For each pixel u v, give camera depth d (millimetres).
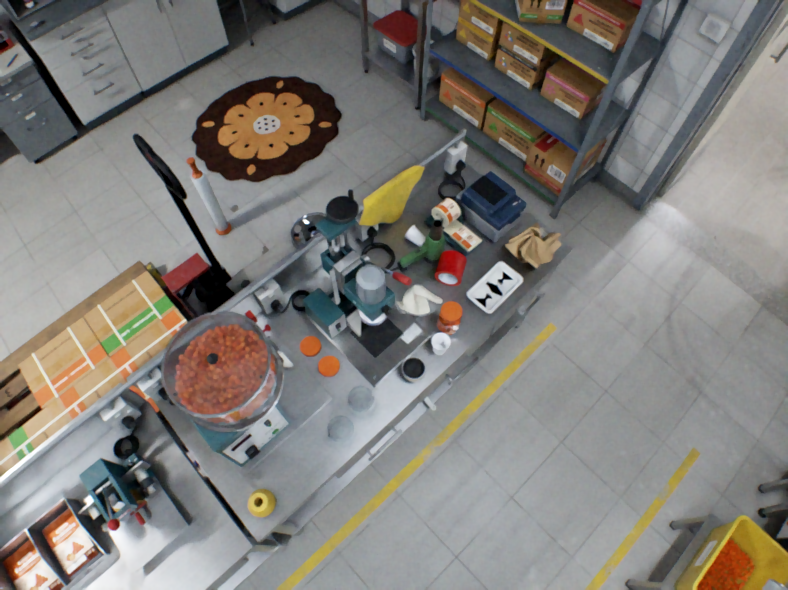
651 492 2519
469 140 3455
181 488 1714
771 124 3788
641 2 1983
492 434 2658
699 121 2665
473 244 2146
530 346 2890
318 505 2298
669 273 3127
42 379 2349
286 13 4221
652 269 3139
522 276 2125
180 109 3752
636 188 3257
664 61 2568
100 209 3311
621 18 2296
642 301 3033
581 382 2794
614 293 3056
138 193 3374
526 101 2941
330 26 4228
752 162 3588
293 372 1888
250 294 1835
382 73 3944
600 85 2761
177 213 3297
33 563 1554
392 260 2116
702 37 2334
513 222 2163
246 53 4059
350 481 2351
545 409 2722
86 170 3472
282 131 3625
